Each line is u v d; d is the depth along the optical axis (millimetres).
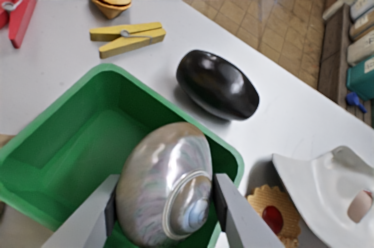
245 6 1782
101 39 207
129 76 151
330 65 1711
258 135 238
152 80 214
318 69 1836
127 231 107
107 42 211
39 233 142
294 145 252
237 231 88
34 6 196
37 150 132
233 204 105
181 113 155
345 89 1481
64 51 192
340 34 1810
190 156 118
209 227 140
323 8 2270
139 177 104
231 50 271
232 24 1639
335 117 298
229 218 101
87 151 169
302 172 236
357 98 1420
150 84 212
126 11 233
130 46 210
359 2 1832
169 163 109
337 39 1811
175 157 112
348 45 1720
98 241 93
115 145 178
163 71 223
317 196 224
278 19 1890
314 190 228
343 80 1512
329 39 1924
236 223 92
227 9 1682
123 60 211
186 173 113
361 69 1439
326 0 2317
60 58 189
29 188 131
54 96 176
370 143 306
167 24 248
